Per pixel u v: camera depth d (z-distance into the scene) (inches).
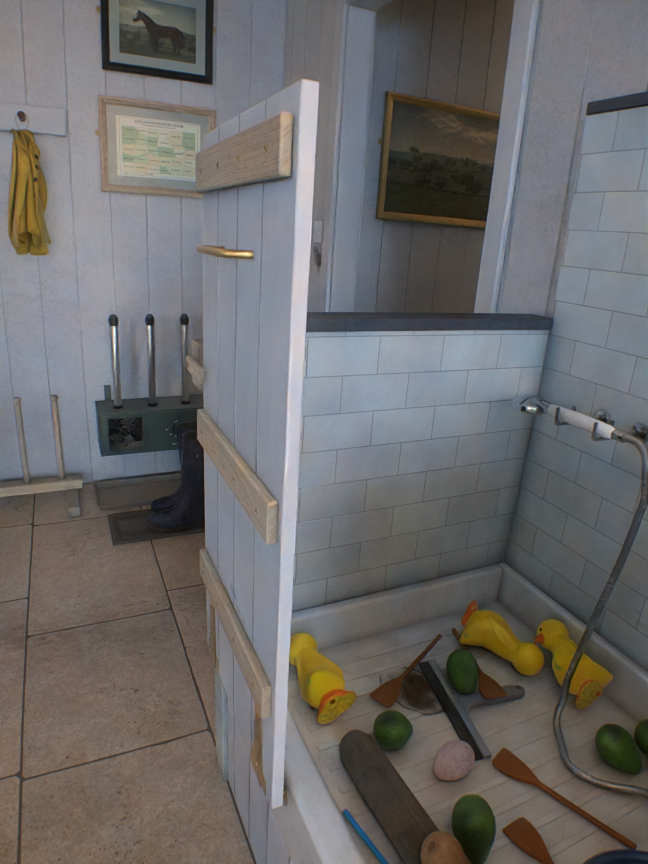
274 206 22.39
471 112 94.13
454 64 90.72
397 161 92.00
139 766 51.56
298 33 91.63
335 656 47.75
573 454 47.57
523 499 53.50
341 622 48.40
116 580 79.20
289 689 43.88
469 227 102.34
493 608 55.38
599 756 39.09
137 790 49.20
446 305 105.90
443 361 45.14
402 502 48.29
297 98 19.46
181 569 82.93
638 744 38.53
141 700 59.14
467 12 88.60
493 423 49.70
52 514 95.68
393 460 46.36
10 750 51.86
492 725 41.49
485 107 95.64
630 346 41.68
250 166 23.01
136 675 62.49
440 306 105.41
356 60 78.47
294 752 33.93
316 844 28.74
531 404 44.58
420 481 48.36
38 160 87.63
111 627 69.78
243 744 43.72
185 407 103.39
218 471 35.04
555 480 49.65
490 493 52.52
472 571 54.44
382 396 43.80
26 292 93.26
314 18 85.75
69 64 84.92
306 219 20.73
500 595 56.14
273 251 22.91
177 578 80.72
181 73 91.32
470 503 51.84
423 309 104.07
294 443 23.69
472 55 91.46
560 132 46.07
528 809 35.01
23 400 98.67
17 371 96.70
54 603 73.31
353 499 45.97
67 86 85.83
